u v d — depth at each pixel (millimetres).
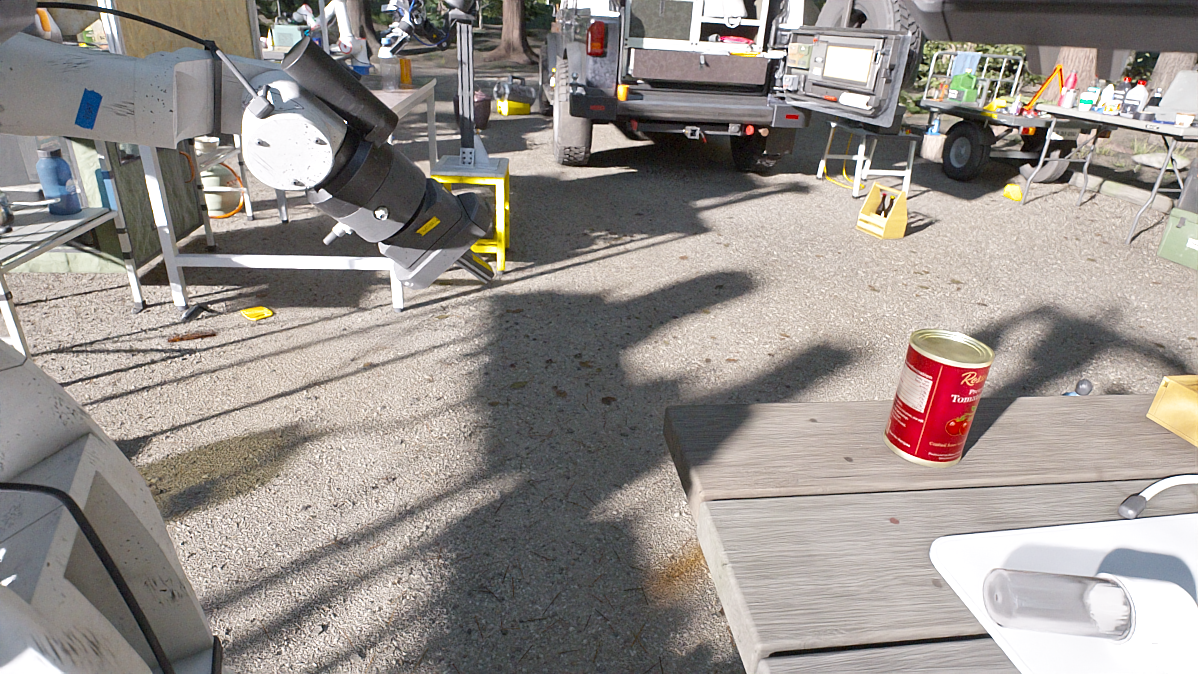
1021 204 5163
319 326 2489
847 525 548
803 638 443
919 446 627
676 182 5153
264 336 2388
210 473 1688
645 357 2422
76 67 465
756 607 464
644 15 4587
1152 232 4627
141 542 385
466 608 1355
